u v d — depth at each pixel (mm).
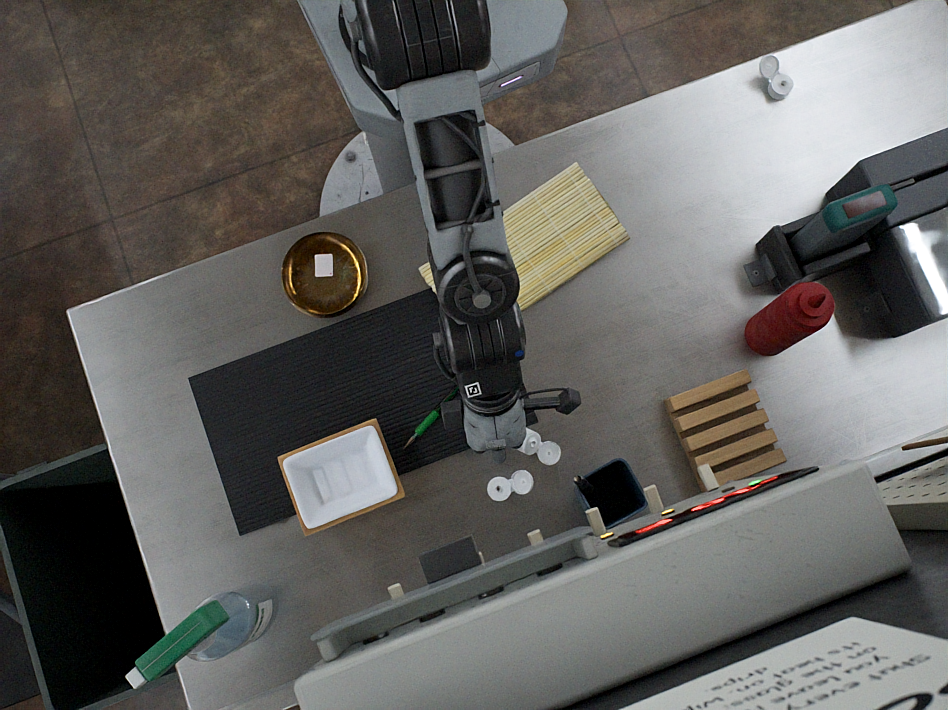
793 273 1137
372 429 1131
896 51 1265
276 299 1216
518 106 2217
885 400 1182
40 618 1495
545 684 555
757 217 1227
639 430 1179
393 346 1199
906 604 495
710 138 1247
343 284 1216
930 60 1262
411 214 1234
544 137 1251
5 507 1517
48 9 2277
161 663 895
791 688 416
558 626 561
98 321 1214
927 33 1269
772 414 1181
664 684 524
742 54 2233
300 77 2237
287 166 2198
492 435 1012
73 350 2127
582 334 1202
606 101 2216
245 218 2177
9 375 2118
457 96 779
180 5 2275
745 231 1224
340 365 1195
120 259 2163
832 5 2252
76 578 1654
